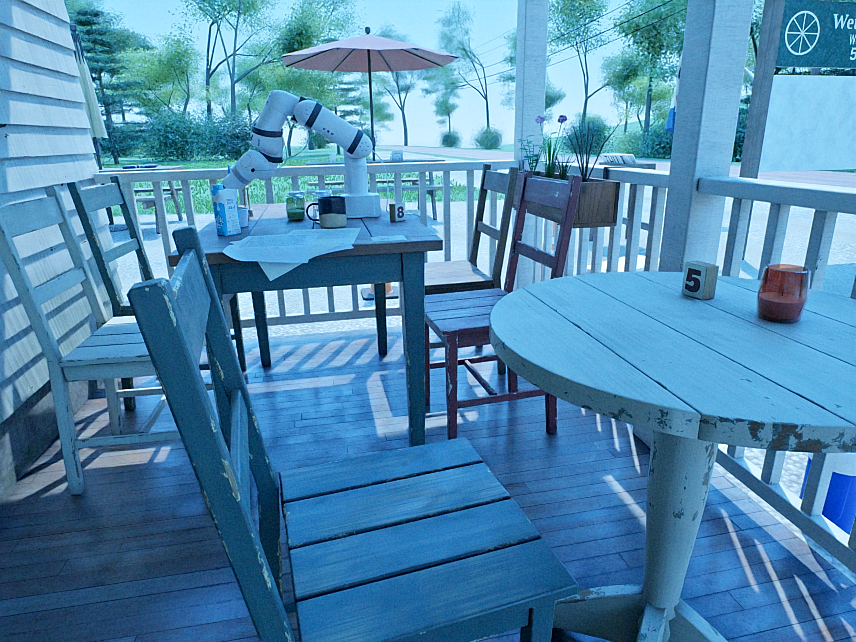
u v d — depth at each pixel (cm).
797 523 132.7
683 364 68.4
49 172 209.2
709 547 139.9
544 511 155.0
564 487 165.5
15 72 190.1
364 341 289.0
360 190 194.9
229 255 137.1
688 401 58.9
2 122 178.6
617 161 499.3
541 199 187.7
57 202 170.6
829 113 431.1
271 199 268.9
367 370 252.6
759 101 414.0
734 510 153.4
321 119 174.0
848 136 441.0
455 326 172.4
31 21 203.4
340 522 84.8
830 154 442.8
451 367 175.4
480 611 68.3
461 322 176.0
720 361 69.1
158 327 47.5
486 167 249.0
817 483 126.5
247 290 149.8
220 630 118.9
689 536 92.6
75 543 145.7
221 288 148.1
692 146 153.4
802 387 61.5
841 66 420.7
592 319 85.9
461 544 79.7
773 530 145.2
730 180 142.5
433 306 193.4
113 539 147.0
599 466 175.6
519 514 85.9
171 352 48.5
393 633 65.4
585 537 144.6
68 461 162.1
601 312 89.2
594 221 195.4
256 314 251.9
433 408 215.8
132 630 119.1
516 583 72.5
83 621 121.4
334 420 208.1
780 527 146.2
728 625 117.3
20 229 148.7
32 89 200.1
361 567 75.7
